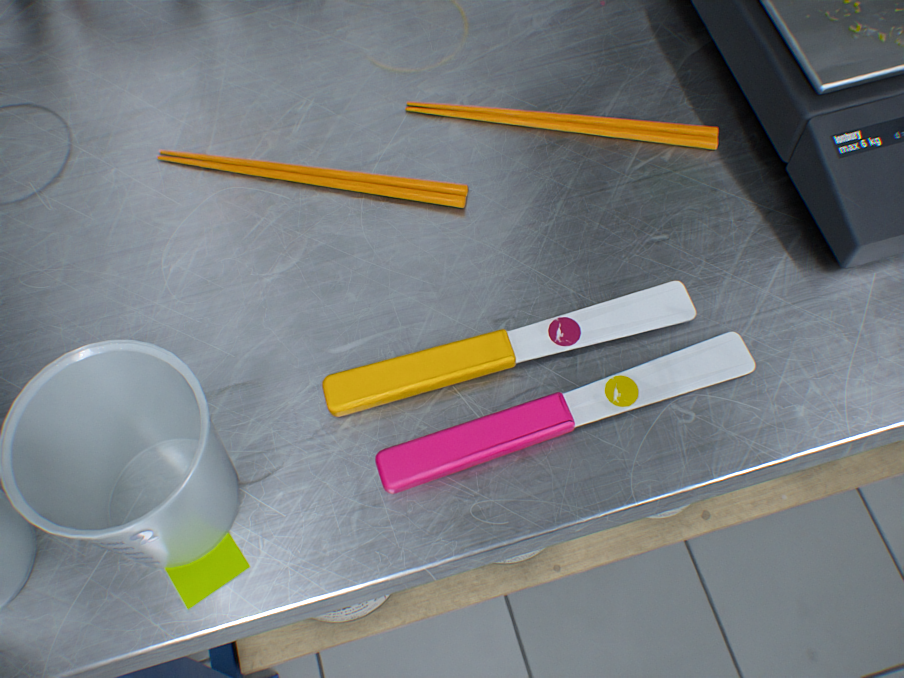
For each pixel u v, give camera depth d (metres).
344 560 0.504
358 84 0.661
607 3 0.692
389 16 0.692
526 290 0.579
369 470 0.527
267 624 0.508
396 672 1.326
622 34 0.677
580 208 0.607
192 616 0.492
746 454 0.526
